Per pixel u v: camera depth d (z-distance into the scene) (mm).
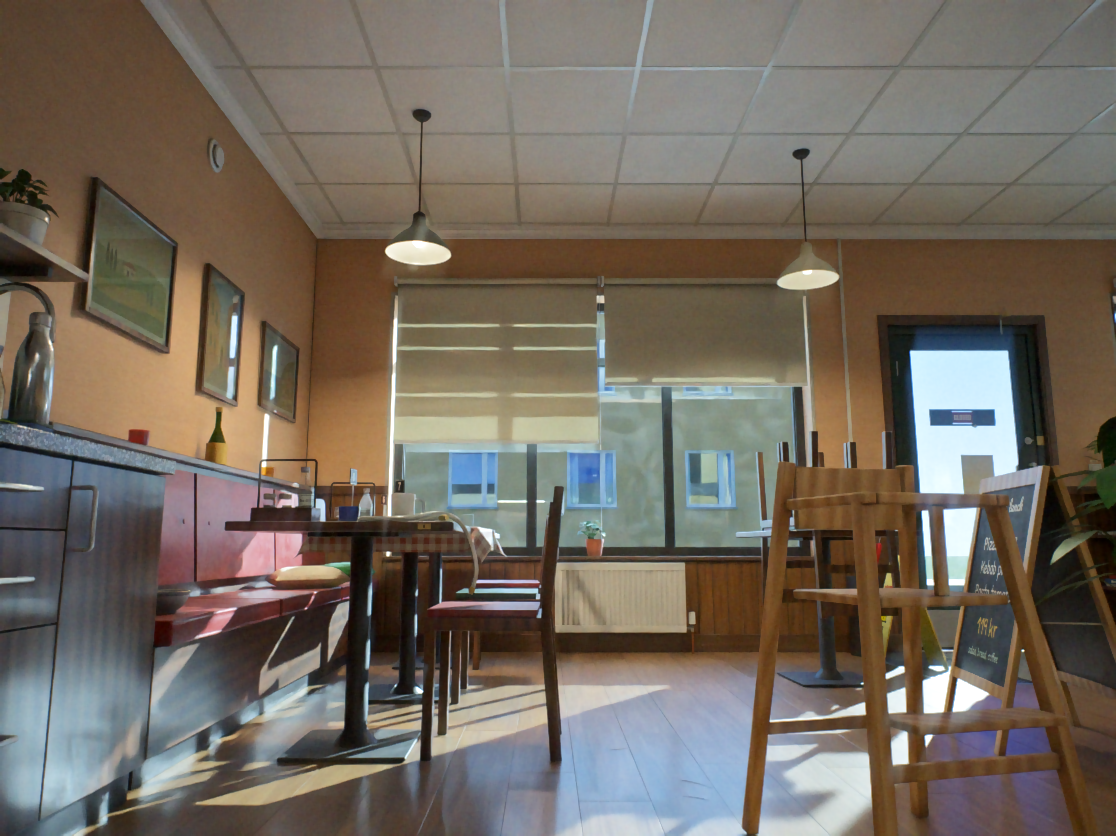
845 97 3924
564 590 5057
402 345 5396
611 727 2979
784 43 3503
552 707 2529
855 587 4962
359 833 1879
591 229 5520
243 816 1996
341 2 3241
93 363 2810
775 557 1893
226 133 3978
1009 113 4068
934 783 2278
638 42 3497
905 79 3773
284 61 3636
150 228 3181
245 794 2173
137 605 2083
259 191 4437
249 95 3910
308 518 2528
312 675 3922
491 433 5297
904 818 1984
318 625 3883
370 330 5447
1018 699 3529
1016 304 5478
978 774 1535
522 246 5542
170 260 3351
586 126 4197
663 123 4167
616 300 5447
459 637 3470
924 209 5228
